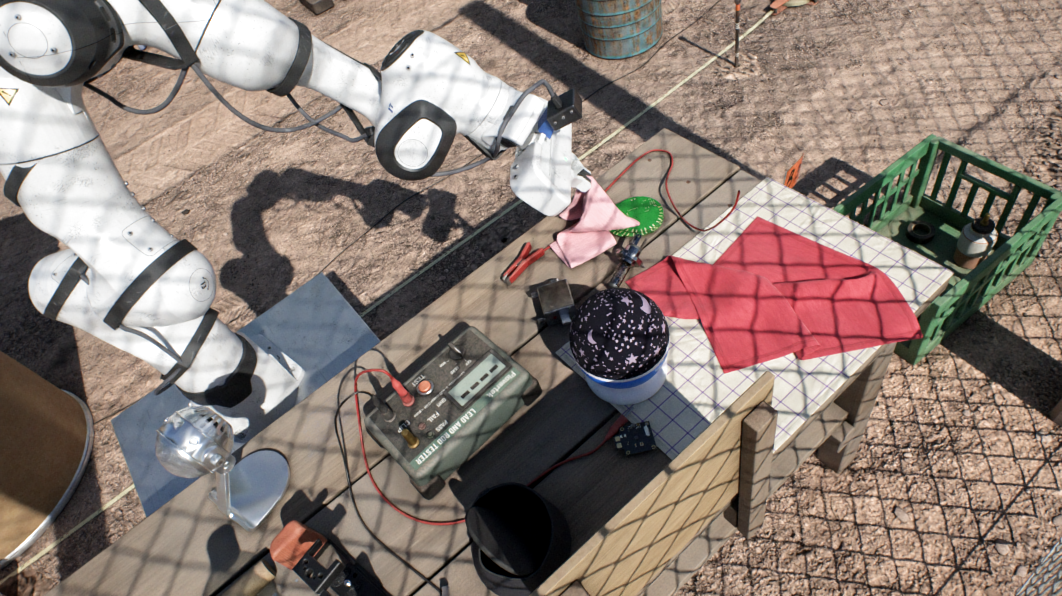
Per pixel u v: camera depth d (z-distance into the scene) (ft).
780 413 2.532
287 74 2.633
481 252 6.285
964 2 7.000
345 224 6.981
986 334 4.686
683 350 2.796
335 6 10.283
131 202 2.717
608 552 1.759
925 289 2.723
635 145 6.746
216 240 7.296
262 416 3.523
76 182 2.518
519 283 3.236
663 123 6.862
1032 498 3.987
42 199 2.494
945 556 3.899
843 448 4.017
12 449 5.127
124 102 9.841
